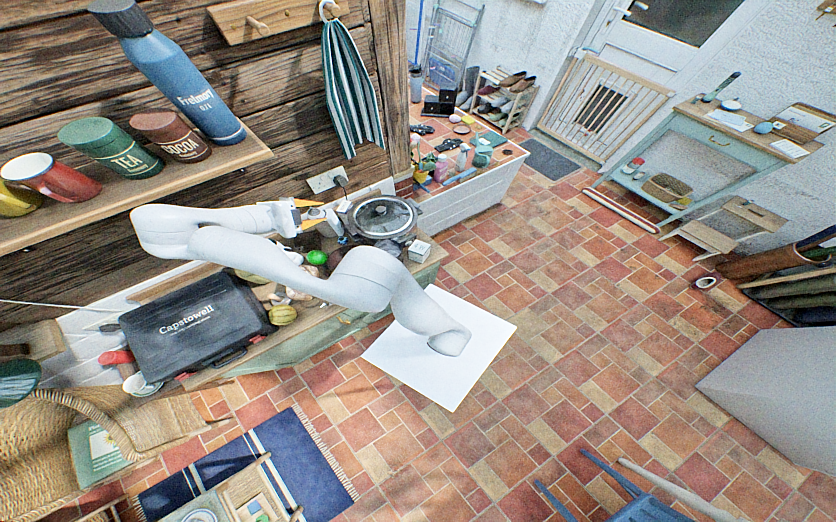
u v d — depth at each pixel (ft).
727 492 4.669
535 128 8.831
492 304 6.202
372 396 5.373
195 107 1.614
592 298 6.249
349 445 5.015
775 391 4.284
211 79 1.816
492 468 4.842
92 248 2.439
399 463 4.885
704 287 6.135
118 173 1.727
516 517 4.543
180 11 1.487
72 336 3.315
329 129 2.629
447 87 5.511
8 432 3.556
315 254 3.311
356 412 5.254
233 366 2.964
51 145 1.694
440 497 4.667
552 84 7.266
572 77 6.877
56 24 1.320
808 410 3.902
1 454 3.470
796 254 5.130
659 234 7.009
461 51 8.167
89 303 2.995
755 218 5.601
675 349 5.731
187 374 2.726
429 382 2.968
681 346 5.758
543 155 8.277
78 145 1.471
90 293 2.879
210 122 1.725
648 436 5.041
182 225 1.240
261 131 2.300
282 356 4.159
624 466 4.745
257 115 2.170
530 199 7.550
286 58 1.933
